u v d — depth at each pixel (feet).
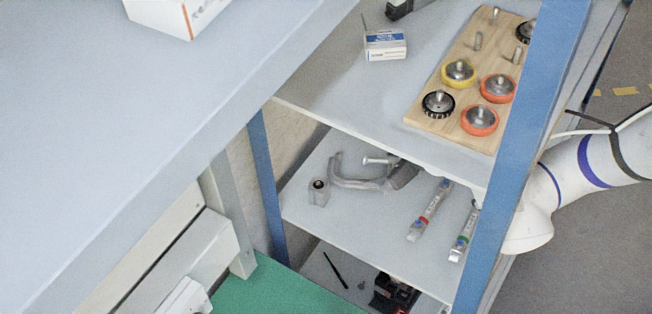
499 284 6.303
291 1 1.602
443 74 2.949
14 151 1.326
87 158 1.305
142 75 1.455
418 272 3.695
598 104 8.278
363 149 4.301
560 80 1.988
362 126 2.879
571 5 1.778
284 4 1.595
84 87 1.439
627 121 2.800
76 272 1.133
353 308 3.781
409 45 3.209
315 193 3.919
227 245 3.367
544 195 3.280
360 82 3.058
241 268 3.797
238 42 1.512
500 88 2.843
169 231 3.049
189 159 1.303
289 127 4.011
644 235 7.016
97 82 1.447
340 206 4.015
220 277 4.045
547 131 2.808
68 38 1.551
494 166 2.468
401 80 3.053
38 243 1.179
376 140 2.823
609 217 7.184
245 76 1.437
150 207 1.252
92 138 1.339
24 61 1.505
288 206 4.034
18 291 1.118
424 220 3.830
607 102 8.293
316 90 3.038
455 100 2.900
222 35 1.531
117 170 1.281
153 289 3.058
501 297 6.631
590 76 4.635
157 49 1.510
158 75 1.452
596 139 3.103
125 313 2.985
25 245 1.178
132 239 1.244
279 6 1.591
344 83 3.059
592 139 3.141
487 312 6.128
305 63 3.161
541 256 6.913
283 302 3.827
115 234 1.188
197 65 1.467
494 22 3.197
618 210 7.237
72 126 1.364
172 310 2.973
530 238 3.249
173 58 1.487
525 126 2.218
